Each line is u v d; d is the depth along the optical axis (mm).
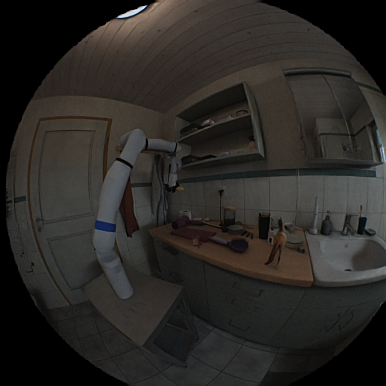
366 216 310
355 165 357
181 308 428
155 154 1333
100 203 294
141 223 1301
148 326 207
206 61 604
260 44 329
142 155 1289
